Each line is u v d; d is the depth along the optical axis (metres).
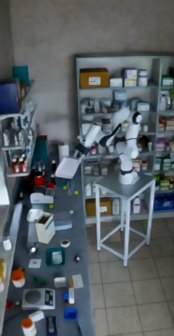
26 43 2.940
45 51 3.004
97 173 3.485
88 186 3.556
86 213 3.840
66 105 3.331
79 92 2.958
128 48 3.070
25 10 2.766
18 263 2.093
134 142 2.751
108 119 3.276
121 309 2.753
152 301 2.820
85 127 3.199
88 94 3.274
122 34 2.988
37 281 1.955
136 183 2.946
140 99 3.255
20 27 2.848
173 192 4.032
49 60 3.057
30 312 1.743
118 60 3.111
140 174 3.090
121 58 3.103
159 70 2.931
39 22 2.845
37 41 2.942
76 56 2.869
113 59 3.101
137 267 3.207
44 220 2.338
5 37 2.584
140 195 4.033
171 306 2.759
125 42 3.034
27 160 2.565
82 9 2.821
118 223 3.850
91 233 3.693
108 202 3.720
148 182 2.958
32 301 1.753
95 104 3.100
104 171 3.470
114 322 2.631
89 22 2.896
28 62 3.044
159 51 3.111
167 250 3.413
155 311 2.719
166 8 2.878
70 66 3.113
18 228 2.301
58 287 1.892
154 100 3.219
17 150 2.735
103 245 3.325
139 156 3.688
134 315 2.690
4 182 2.335
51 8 2.785
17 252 2.187
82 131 3.221
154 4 2.849
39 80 3.156
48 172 3.186
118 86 2.993
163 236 3.618
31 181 2.845
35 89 3.202
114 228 3.766
